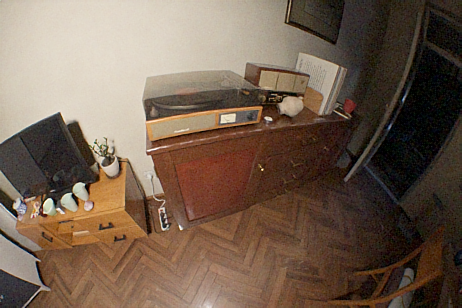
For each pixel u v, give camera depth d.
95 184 0.726
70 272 0.631
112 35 0.443
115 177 0.770
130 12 0.405
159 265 0.894
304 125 0.714
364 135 1.778
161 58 0.636
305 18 0.670
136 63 0.596
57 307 0.355
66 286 0.532
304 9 0.619
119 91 0.648
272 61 0.870
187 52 0.667
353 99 1.520
